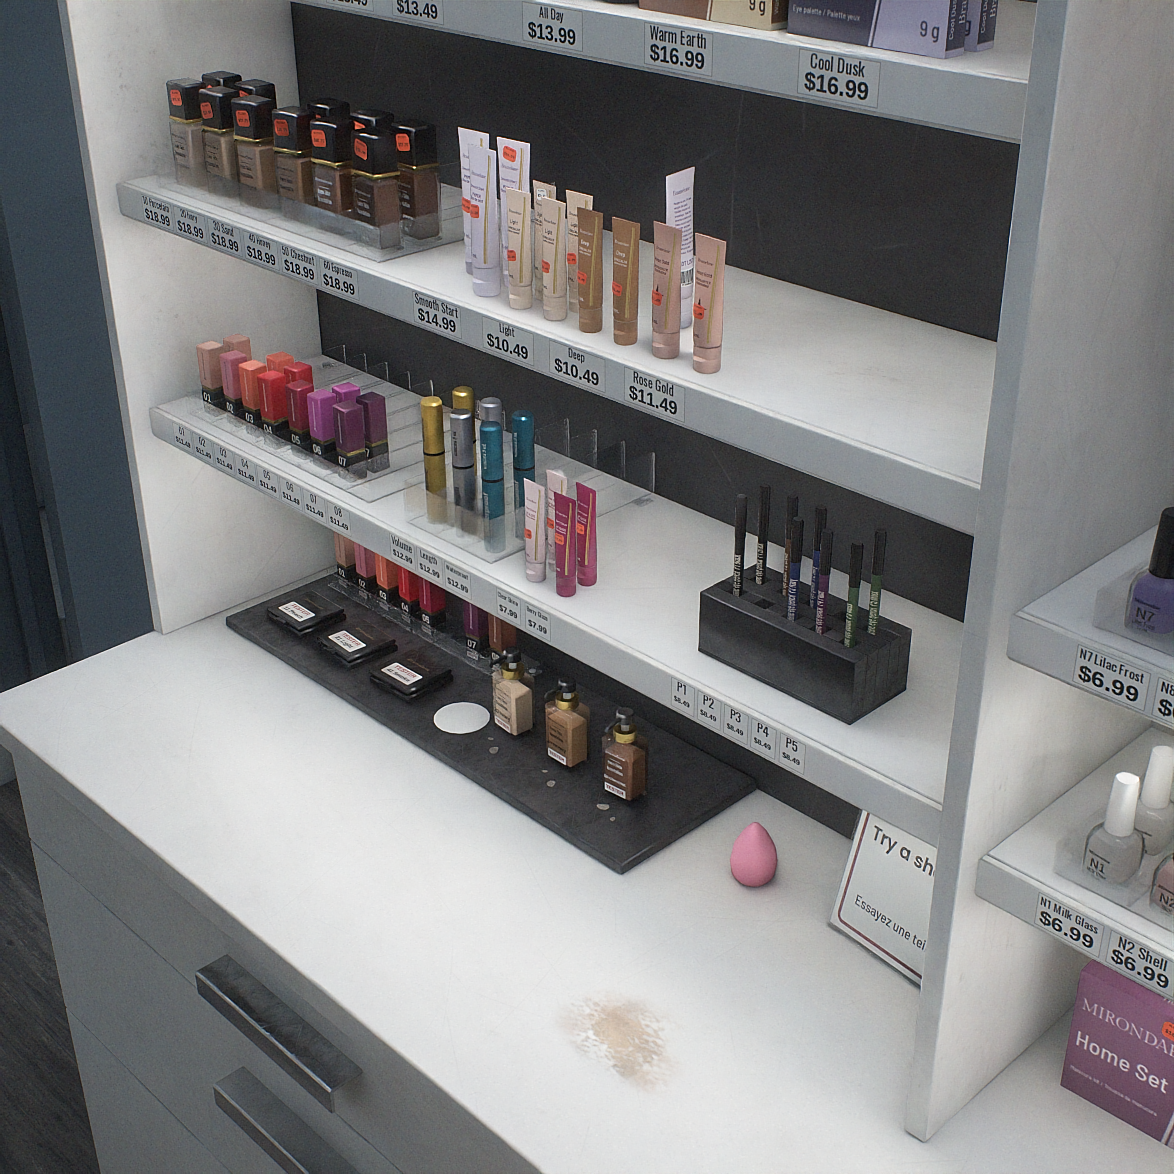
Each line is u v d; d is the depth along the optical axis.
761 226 1.291
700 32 0.987
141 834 1.475
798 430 1.040
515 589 1.334
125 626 3.027
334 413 1.489
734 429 1.081
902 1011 1.272
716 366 1.116
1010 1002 1.179
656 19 1.015
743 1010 1.274
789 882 1.410
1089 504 0.992
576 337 1.182
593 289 1.172
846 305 1.240
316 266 1.367
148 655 1.749
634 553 1.385
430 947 1.340
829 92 0.934
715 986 1.298
